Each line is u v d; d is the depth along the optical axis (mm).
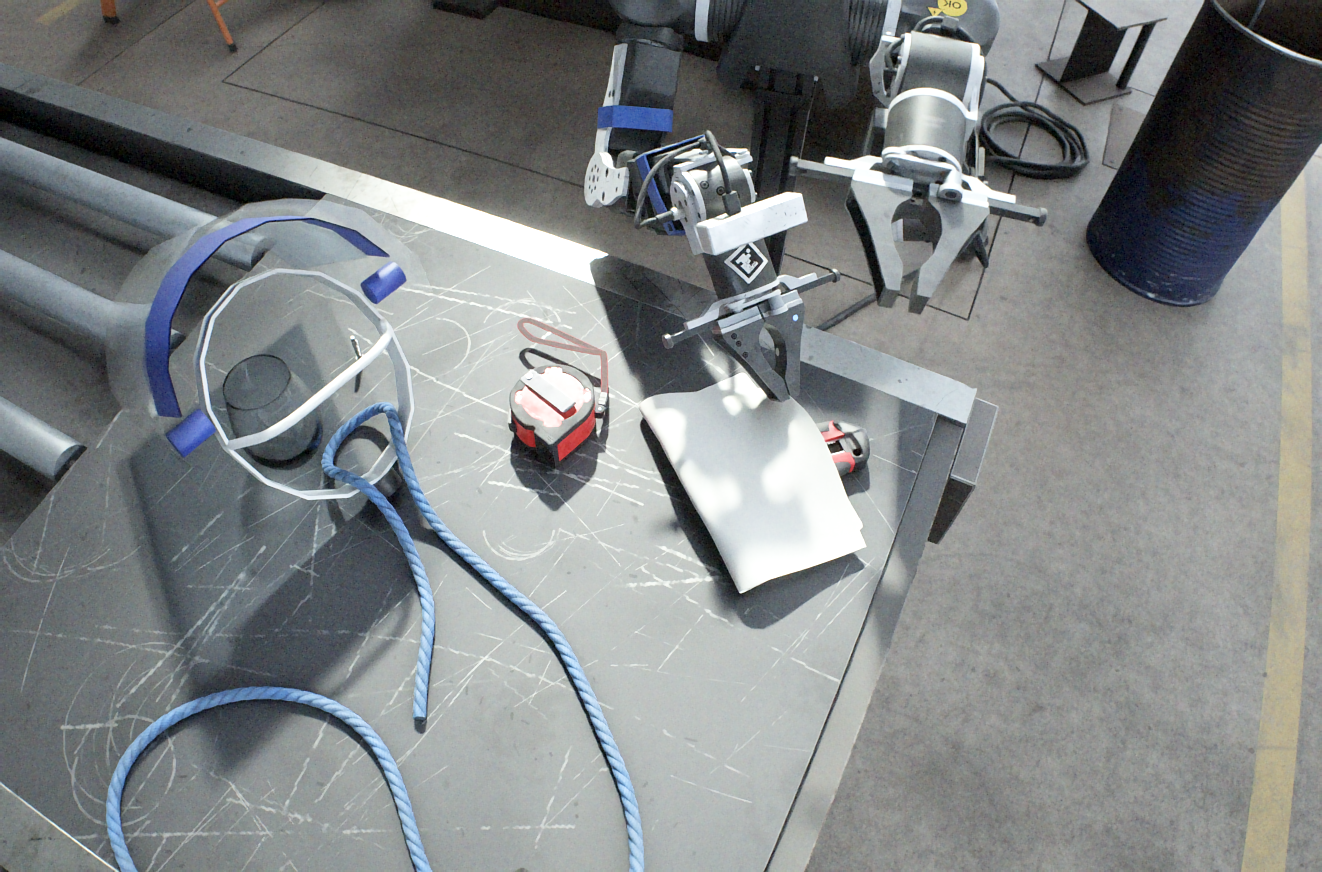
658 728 698
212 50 2861
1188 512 1916
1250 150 1845
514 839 645
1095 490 1943
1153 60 3001
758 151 1019
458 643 732
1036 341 2186
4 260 965
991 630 1750
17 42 2931
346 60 2809
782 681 722
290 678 708
